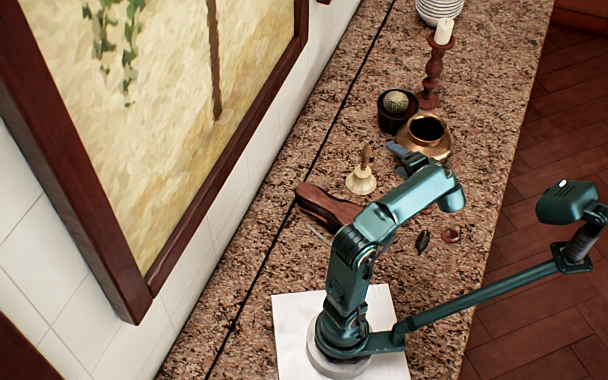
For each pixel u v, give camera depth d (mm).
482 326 2334
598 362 2252
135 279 962
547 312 2368
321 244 1492
